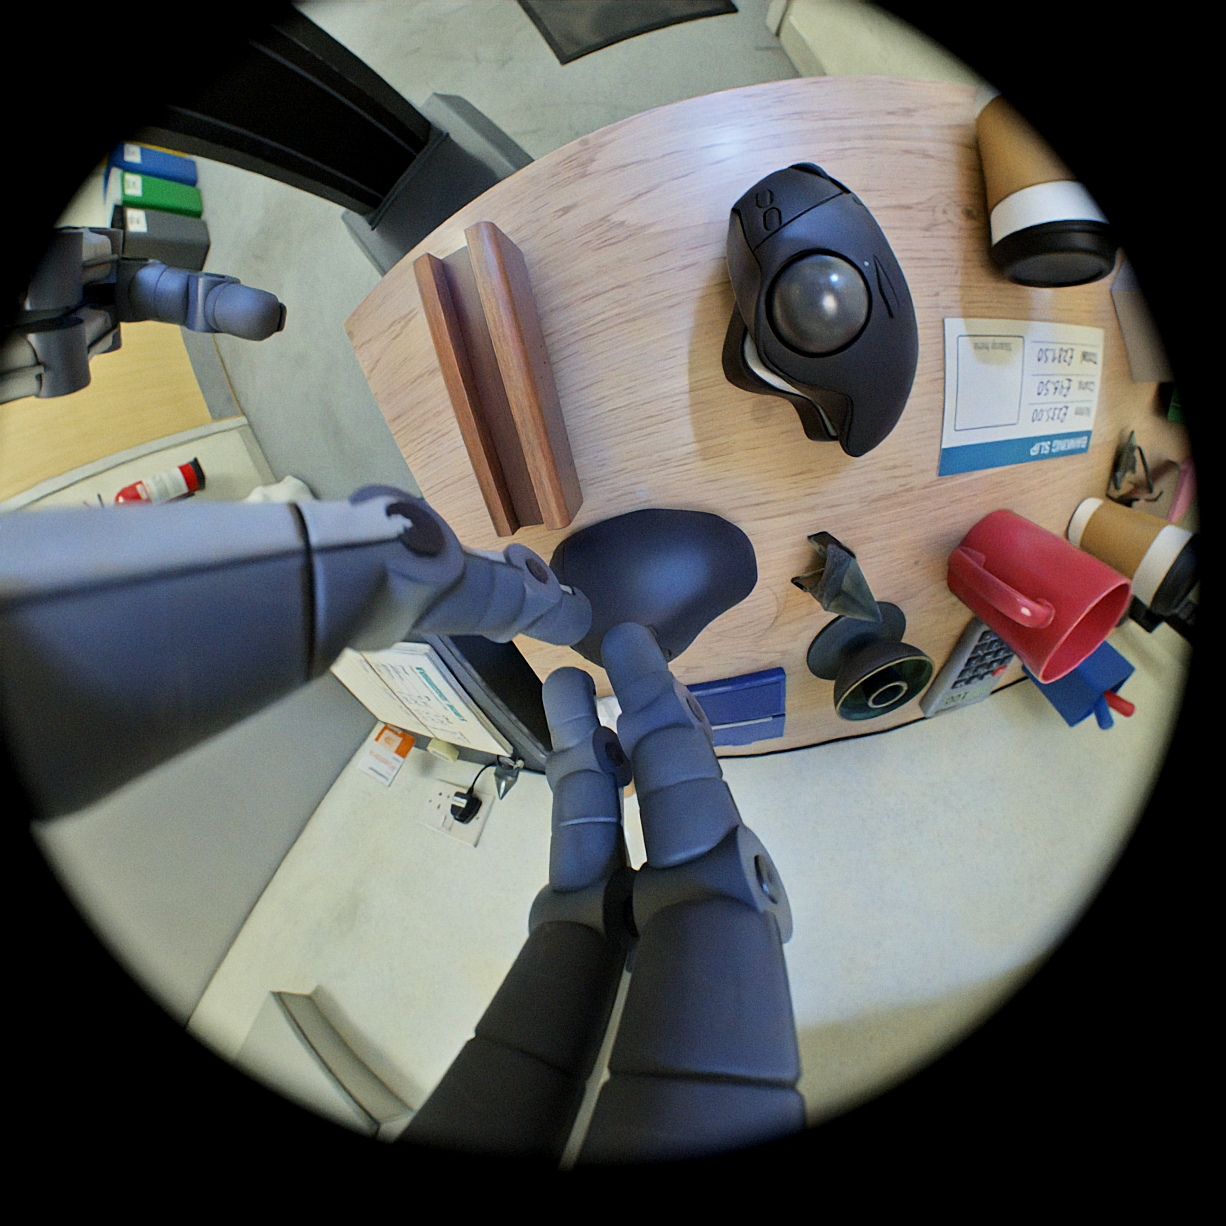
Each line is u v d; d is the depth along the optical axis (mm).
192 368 773
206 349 826
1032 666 64
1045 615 55
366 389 901
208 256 587
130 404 499
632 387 141
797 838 205
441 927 212
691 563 140
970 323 66
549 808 349
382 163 275
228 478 1019
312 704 500
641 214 94
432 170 332
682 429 146
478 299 108
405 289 130
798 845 198
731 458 147
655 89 280
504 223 105
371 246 435
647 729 53
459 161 321
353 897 246
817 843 190
